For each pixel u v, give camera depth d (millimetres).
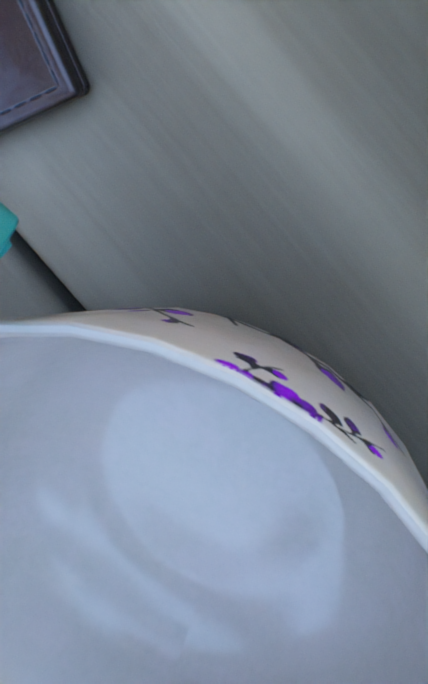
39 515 151
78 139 137
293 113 124
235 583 152
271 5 119
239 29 121
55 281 155
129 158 135
